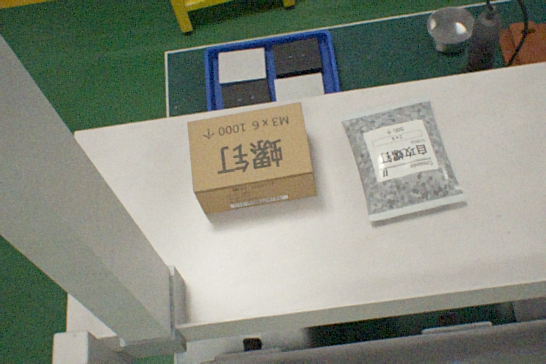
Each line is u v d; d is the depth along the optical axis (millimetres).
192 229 704
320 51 1289
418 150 684
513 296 629
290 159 668
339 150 723
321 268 670
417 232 674
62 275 477
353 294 655
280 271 673
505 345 873
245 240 691
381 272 661
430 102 735
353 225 685
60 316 1941
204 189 664
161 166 740
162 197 723
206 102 1281
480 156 701
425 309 638
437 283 650
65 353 600
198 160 679
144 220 714
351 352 892
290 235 688
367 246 674
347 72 1273
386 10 2268
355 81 1262
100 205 475
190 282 679
